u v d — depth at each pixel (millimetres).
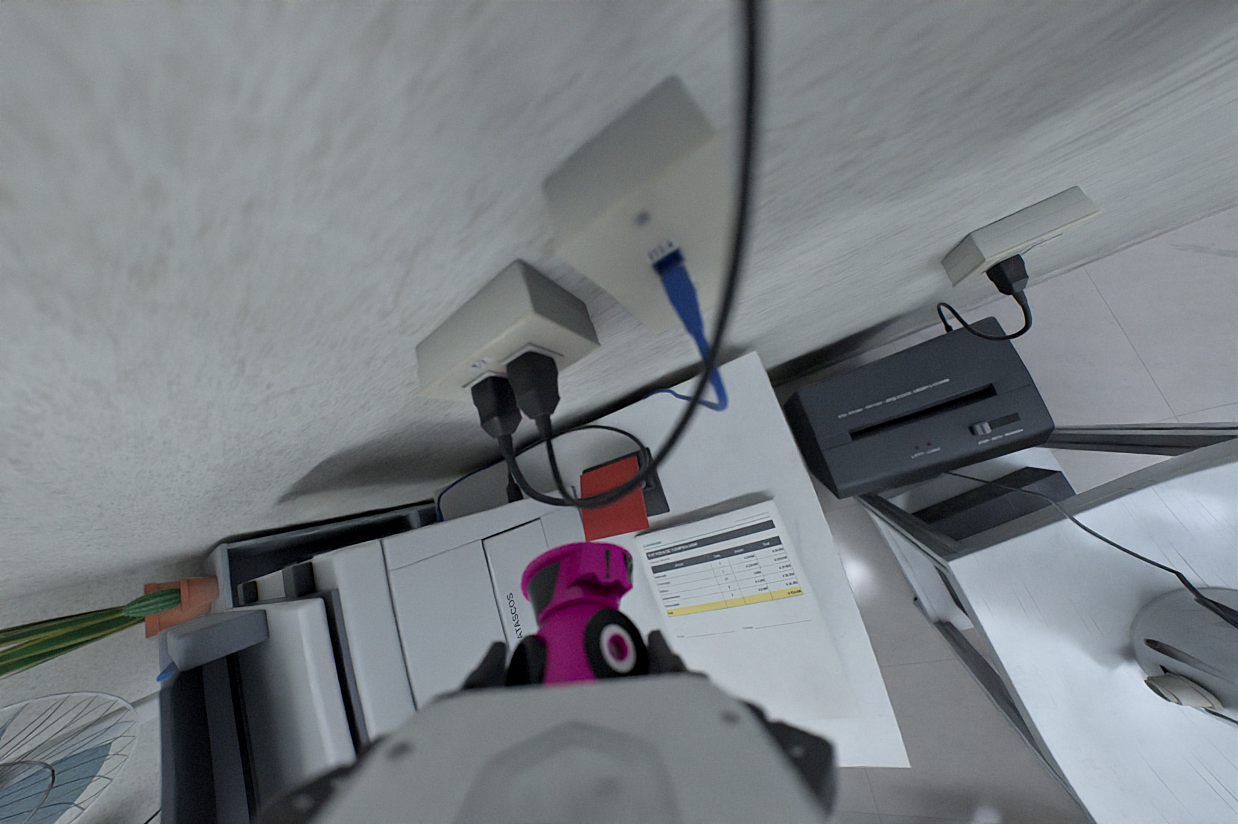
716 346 81
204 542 591
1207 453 286
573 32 81
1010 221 277
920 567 693
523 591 179
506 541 354
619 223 112
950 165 183
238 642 207
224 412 197
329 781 67
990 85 129
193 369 150
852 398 529
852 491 535
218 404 186
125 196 76
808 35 96
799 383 970
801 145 143
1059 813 611
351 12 63
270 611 223
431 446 451
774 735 86
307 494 486
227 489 340
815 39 98
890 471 495
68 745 433
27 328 98
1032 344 700
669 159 97
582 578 182
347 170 96
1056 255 496
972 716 710
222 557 570
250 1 55
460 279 163
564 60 87
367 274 139
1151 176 280
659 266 152
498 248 152
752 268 247
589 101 101
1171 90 164
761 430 387
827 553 346
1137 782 279
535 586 167
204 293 114
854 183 180
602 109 105
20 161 64
